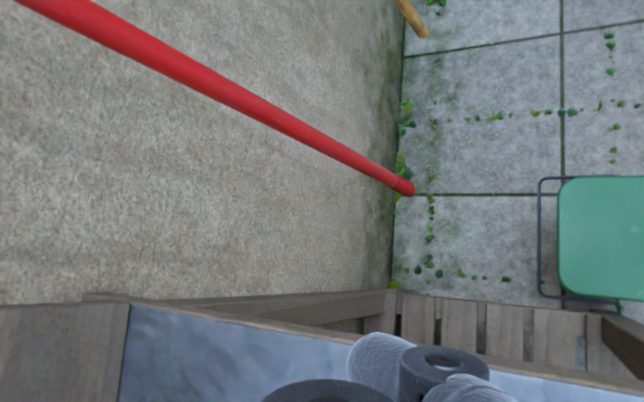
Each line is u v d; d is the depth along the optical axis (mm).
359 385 72
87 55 379
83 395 292
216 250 531
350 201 891
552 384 191
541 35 1039
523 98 1035
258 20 605
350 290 892
